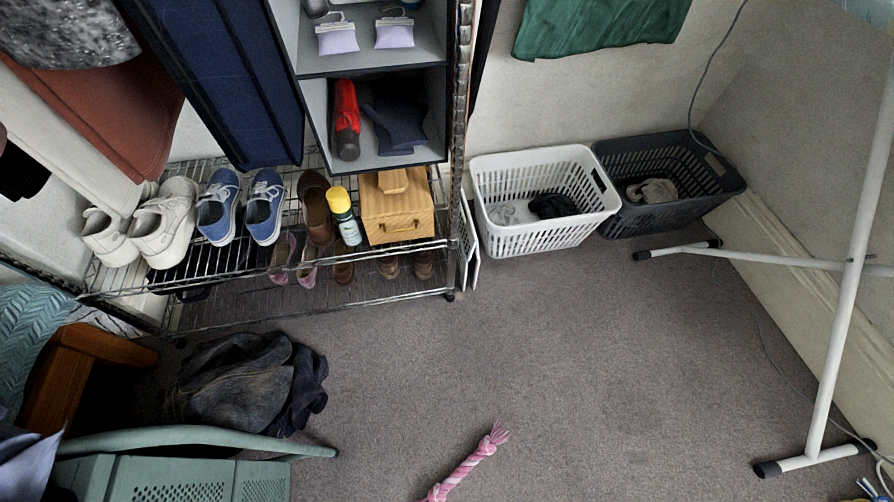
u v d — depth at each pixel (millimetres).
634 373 1077
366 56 522
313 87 623
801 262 905
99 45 316
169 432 391
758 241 1182
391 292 1224
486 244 1257
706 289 1235
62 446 360
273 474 709
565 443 973
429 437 980
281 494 731
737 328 1157
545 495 908
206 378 770
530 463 947
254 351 885
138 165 583
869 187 729
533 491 913
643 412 1017
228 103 391
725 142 1267
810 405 1029
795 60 1016
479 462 948
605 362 1095
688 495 910
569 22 841
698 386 1057
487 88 1059
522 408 1022
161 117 657
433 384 1057
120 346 968
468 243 1017
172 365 1085
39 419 751
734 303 1206
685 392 1047
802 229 1066
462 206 1143
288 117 472
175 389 771
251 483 622
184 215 872
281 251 1181
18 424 726
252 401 792
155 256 797
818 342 1051
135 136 573
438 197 1407
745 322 1168
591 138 1320
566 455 957
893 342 900
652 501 902
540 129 1235
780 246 1115
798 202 1065
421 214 802
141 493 394
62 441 366
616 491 914
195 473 485
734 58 1136
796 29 1002
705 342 1131
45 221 798
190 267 904
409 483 921
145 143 593
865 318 942
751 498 907
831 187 978
